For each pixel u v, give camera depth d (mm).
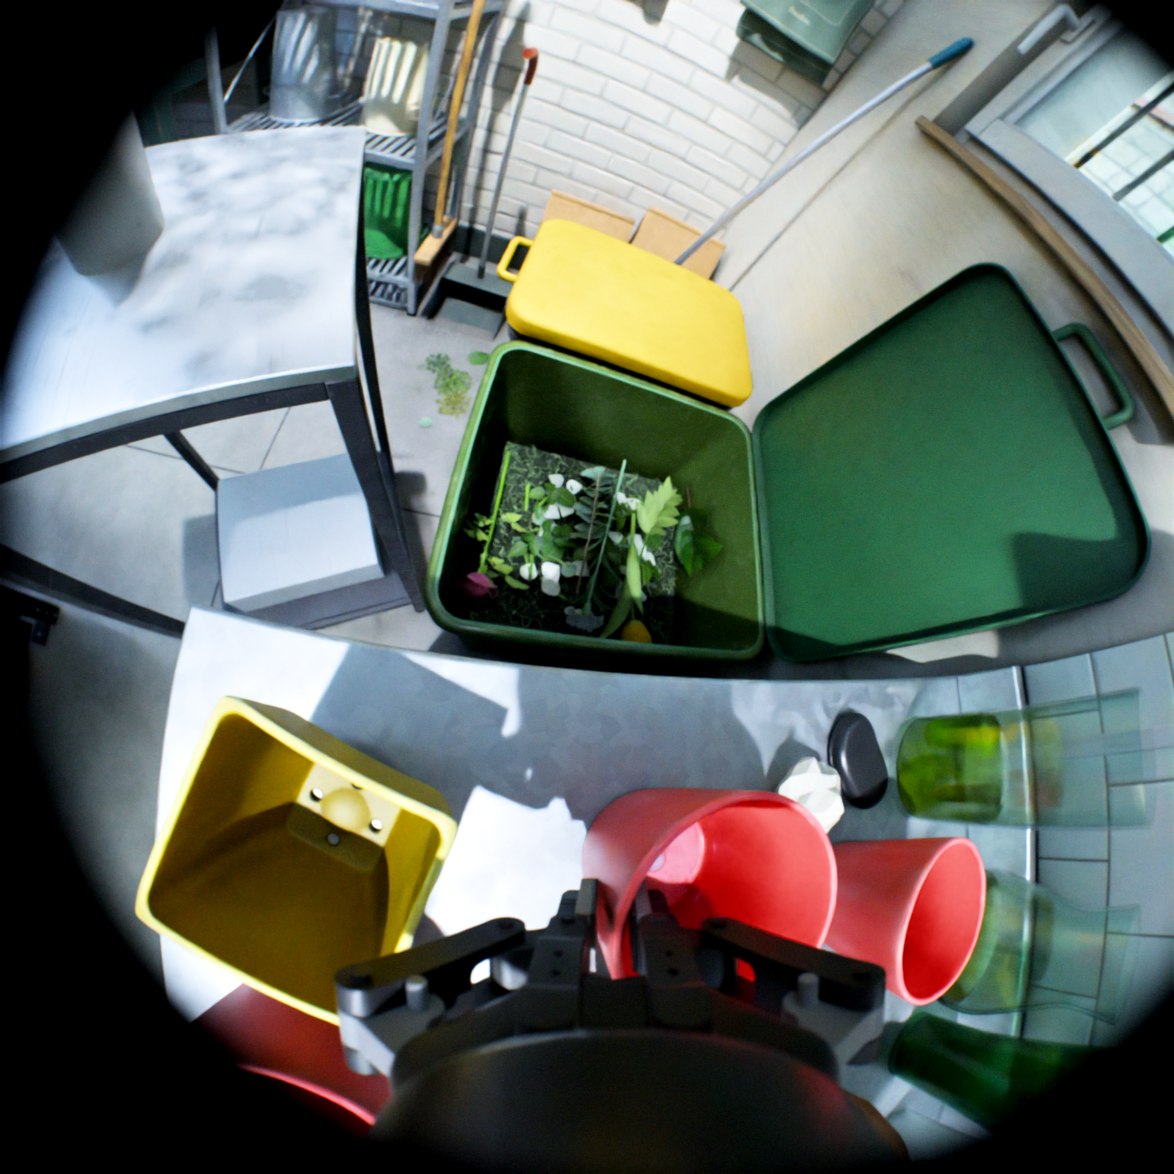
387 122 710
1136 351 265
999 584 384
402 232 1031
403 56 575
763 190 821
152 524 649
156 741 517
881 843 228
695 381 758
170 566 655
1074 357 348
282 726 94
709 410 763
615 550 764
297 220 235
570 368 662
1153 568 259
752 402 988
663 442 846
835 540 589
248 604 614
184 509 708
